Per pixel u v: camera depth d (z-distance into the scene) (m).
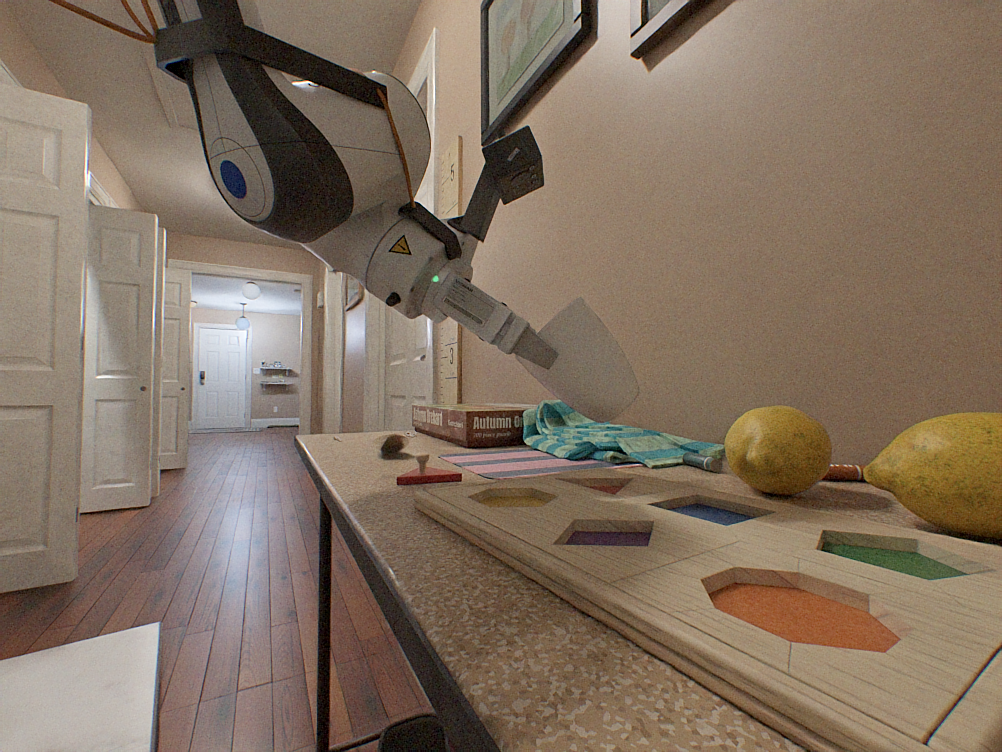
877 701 0.103
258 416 9.321
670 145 0.693
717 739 0.107
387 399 2.591
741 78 0.591
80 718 0.233
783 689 0.108
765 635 0.131
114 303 2.939
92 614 1.580
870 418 0.459
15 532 1.737
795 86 0.530
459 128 1.465
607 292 0.816
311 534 2.454
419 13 1.882
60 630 1.475
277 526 2.597
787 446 0.331
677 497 0.300
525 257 1.077
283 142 0.273
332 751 0.783
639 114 0.753
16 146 1.767
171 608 1.624
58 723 0.229
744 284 0.582
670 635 0.135
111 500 2.903
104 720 0.231
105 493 2.888
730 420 0.597
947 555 0.200
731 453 0.362
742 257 0.585
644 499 0.294
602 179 0.833
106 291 2.922
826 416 0.495
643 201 0.741
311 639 1.423
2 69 1.823
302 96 0.287
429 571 0.206
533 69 1.038
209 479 3.950
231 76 0.261
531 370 0.407
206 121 0.283
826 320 0.496
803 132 0.521
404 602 0.179
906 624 0.138
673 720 0.113
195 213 4.108
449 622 0.161
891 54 0.448
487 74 1.276
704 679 0.125
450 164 1.485
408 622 0.166
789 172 0.534
